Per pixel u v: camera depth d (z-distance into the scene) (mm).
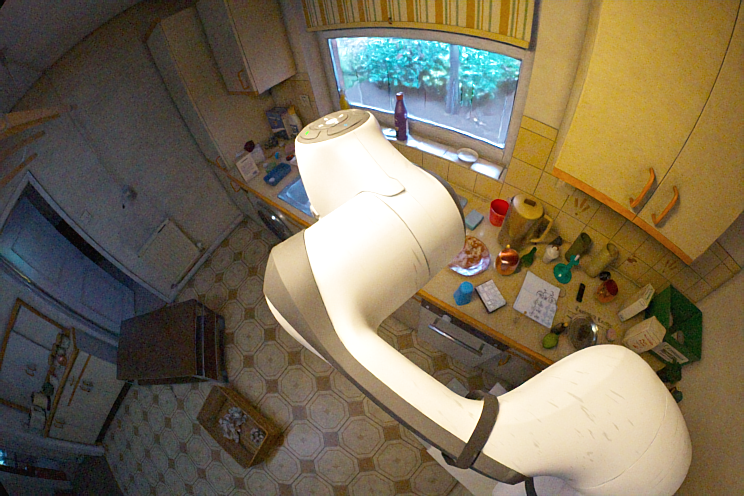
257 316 1953
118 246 1377
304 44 1101
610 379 94
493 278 988
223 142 1468
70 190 814
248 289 2105
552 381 120
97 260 2679
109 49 622
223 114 1356
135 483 860
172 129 1469
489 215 1120
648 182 352
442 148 1243
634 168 388
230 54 966
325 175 207
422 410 122
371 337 152
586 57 355
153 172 1482
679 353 480
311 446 1359
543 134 777
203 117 1240
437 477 1173
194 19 782
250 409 1441
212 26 828
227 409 1495
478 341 1064
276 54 1093
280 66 1164
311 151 192
